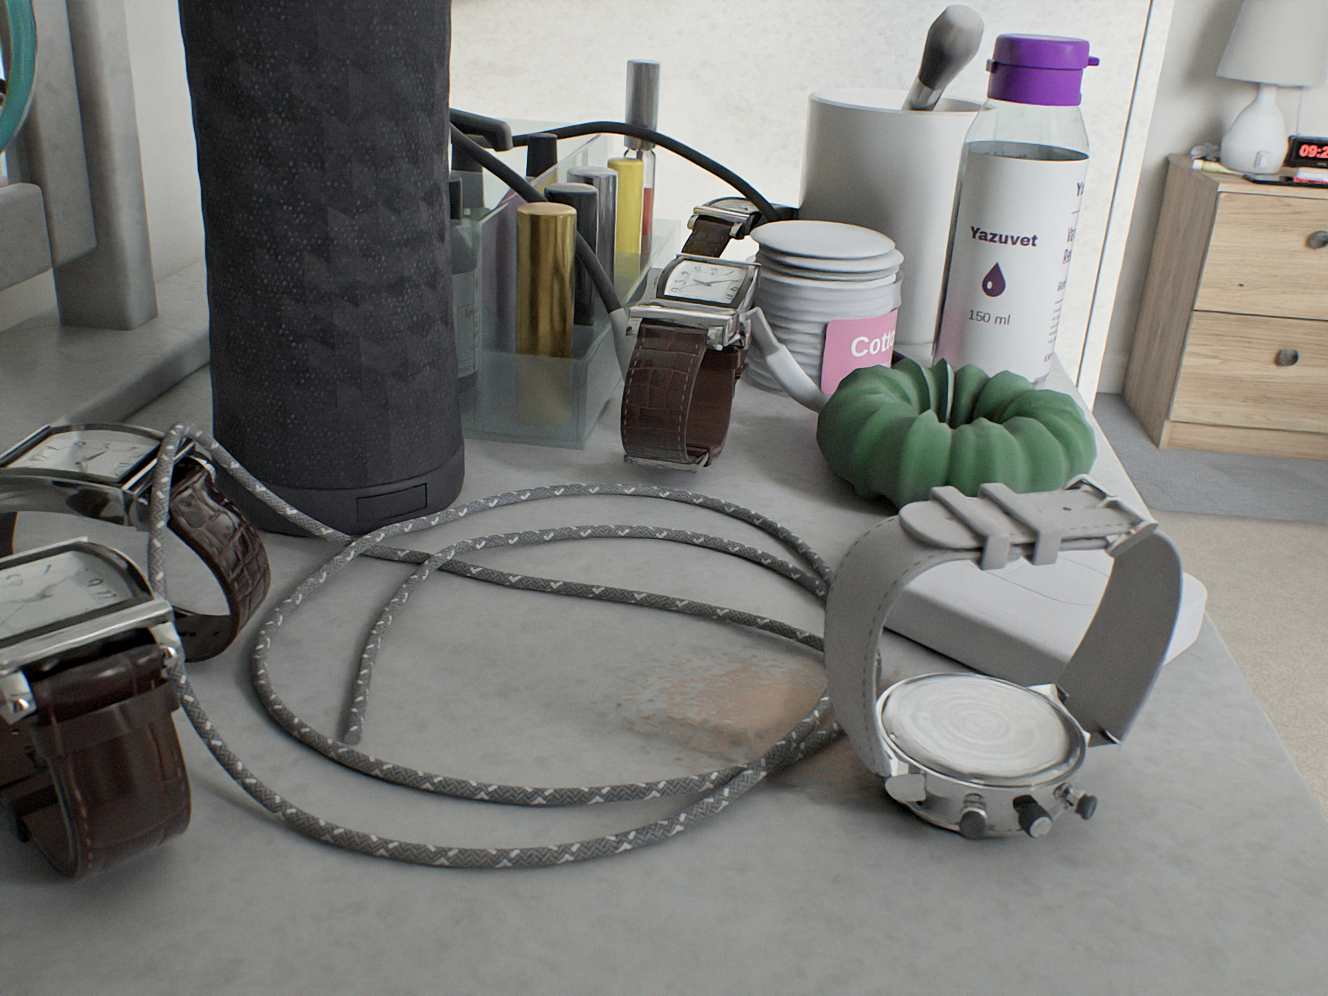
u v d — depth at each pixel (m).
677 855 0.247
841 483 0.422
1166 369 2.642
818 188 0.561
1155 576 0.261
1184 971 0.226
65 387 0.425
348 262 0.336
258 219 0.331
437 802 0.258
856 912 0.236
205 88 0.324
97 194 0.464
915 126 0.530
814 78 0.986
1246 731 0.298
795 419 0.476
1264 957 0.231
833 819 0.260
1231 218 2.432
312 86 0.316
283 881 0.235
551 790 0.258
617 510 0.393
